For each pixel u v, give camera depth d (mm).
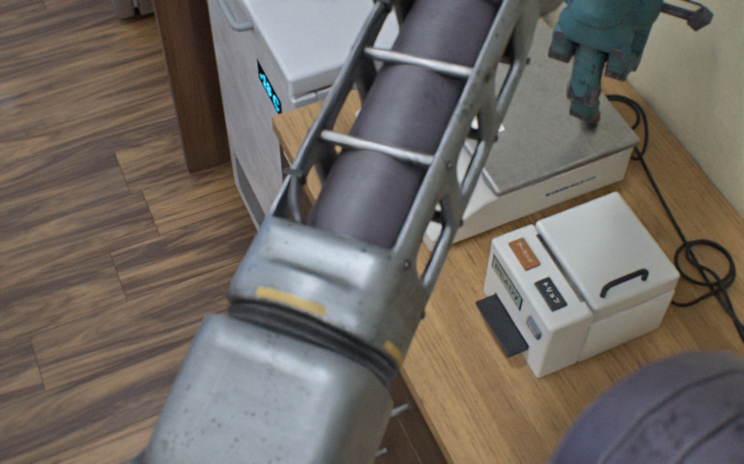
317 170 638
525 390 1312
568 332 1246
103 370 2278
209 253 2473
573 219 1319
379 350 547
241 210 2553
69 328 2342
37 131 2703
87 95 2784
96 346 2315
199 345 539
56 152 2660
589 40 1213
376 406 546
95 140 2687
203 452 514
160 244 2488
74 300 2388
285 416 512
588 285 1258
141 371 2278
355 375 520
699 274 1423
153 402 2233
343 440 515
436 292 1400
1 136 2691
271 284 543
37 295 2395
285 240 564
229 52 2055
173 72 2341
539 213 1484
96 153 2660
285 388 518
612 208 1330
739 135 1433
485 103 624
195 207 2557
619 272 1270
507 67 1508
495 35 621
